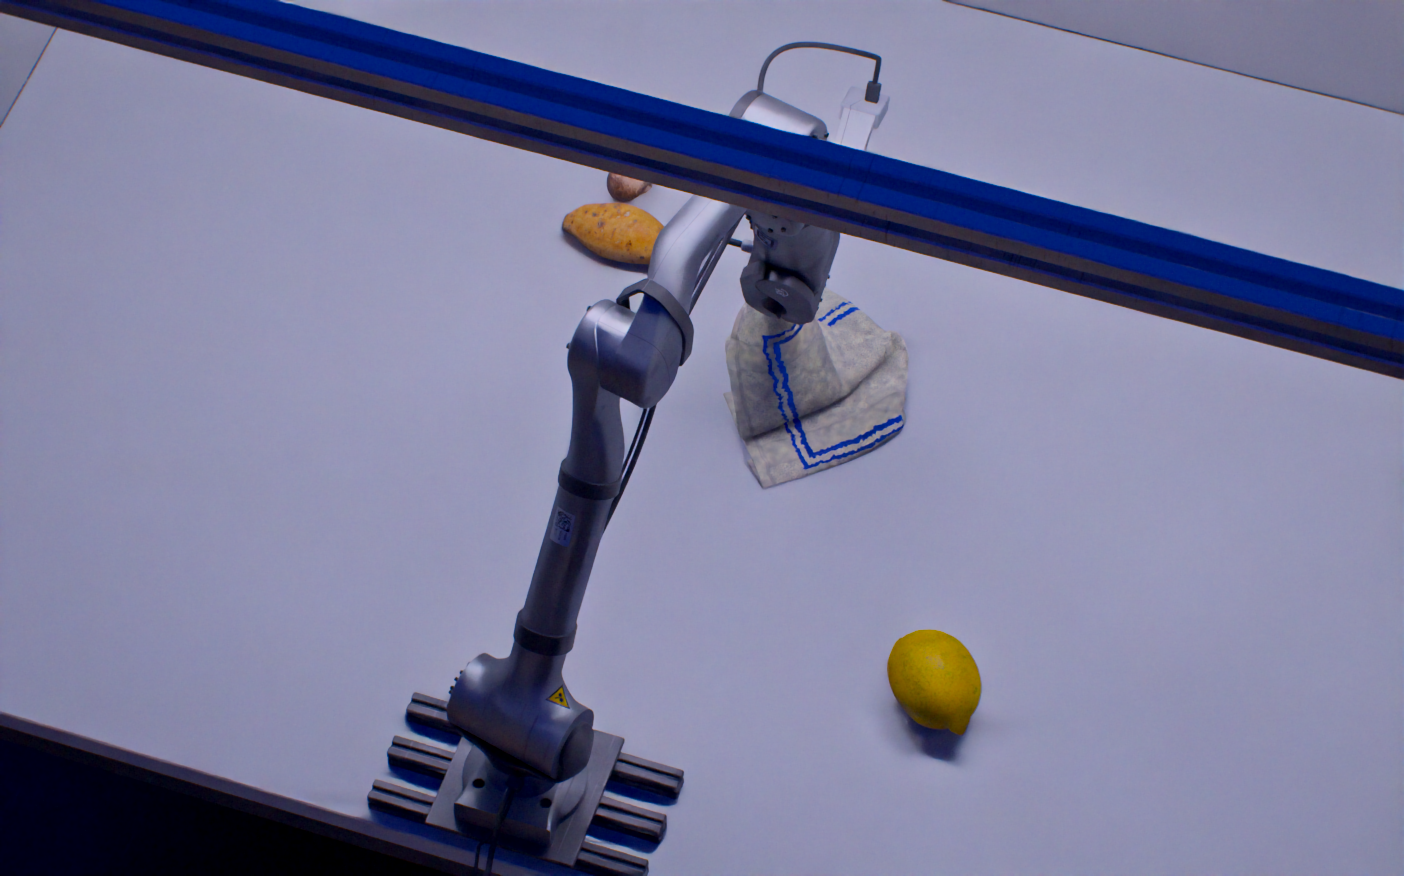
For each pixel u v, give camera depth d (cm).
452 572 356.8
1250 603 354.3
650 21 394.3
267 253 377.9
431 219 380.1
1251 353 370.3
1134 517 359.7
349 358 370.7
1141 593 355.0
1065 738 346.4
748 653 351.7
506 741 330.4
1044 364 369.7
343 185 382.6
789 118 321.5
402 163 384.1
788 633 352.9
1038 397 367.5
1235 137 385.2
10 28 383.2
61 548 358.6
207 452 364.6
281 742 346.8
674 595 355.3
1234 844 340.2
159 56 392.2
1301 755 345.3
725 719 347.8
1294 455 363.6
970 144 385.0
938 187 253.1
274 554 358.1
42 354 371.2
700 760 345.4
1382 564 356.6
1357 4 377.0
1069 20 392.0
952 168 383.3
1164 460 363.3
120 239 379.0
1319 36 382.1
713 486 362.0
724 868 339.2
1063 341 371.2
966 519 359.8
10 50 384.6
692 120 256.3
